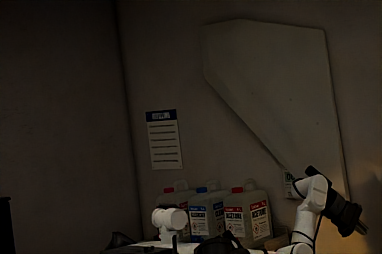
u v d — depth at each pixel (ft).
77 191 12.167
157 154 12.752
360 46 10.100
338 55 10.325
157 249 7.611
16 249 11.264
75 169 12.161
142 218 13.181
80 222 12.180
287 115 10.787
